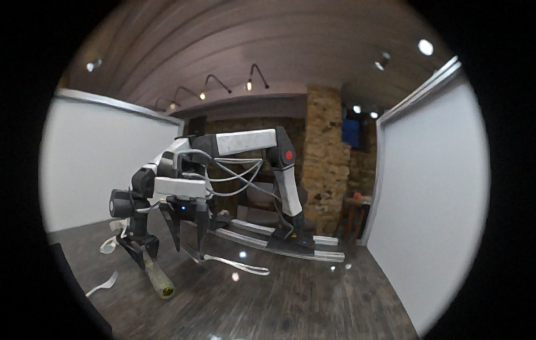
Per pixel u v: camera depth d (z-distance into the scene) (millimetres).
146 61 976
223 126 3925
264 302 238
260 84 2044
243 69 1688
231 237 535
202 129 1363
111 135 355
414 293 94
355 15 390
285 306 225
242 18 700
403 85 968
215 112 3630
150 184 265
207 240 502
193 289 237
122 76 1023
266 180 3566
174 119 739
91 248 143
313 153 1789
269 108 3227
